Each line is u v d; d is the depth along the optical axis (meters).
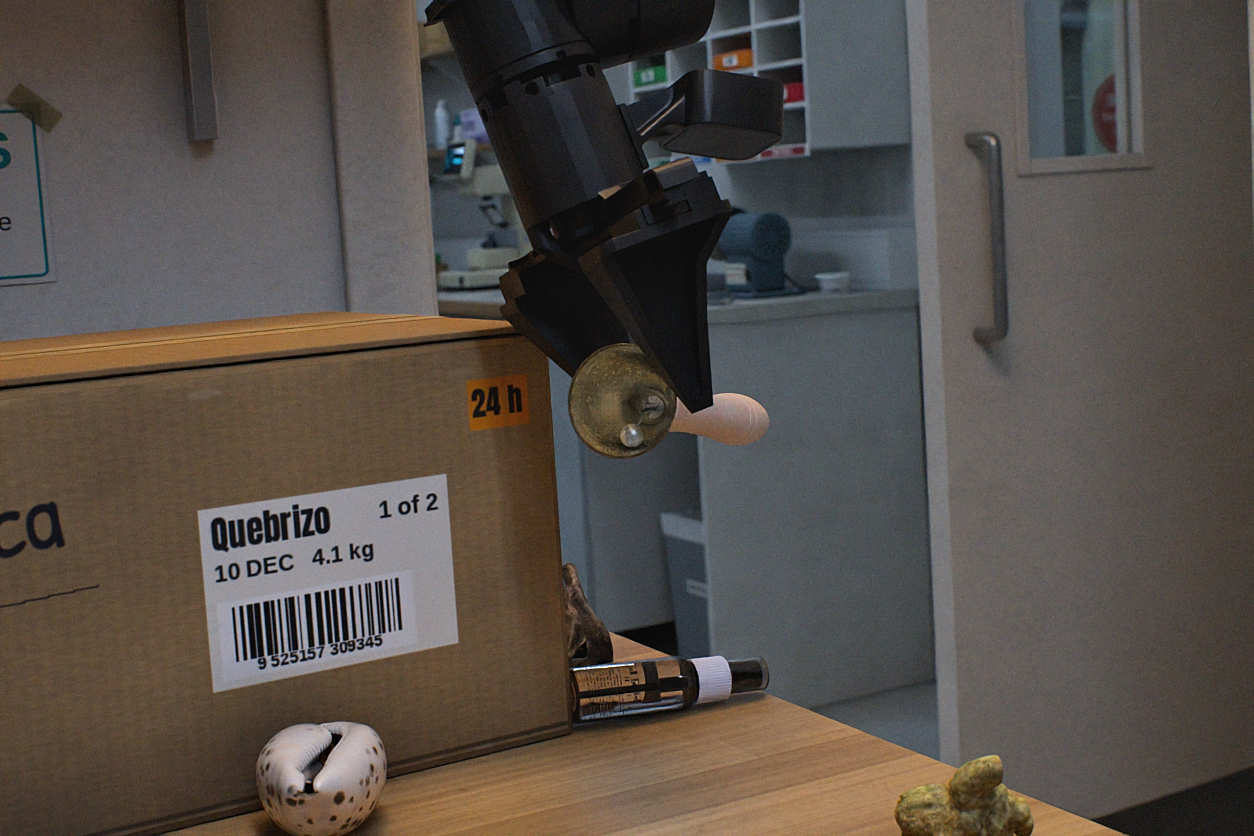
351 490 0.798
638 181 0.694
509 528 0.841
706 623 4.017
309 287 1.263
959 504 2.361
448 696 0.829
